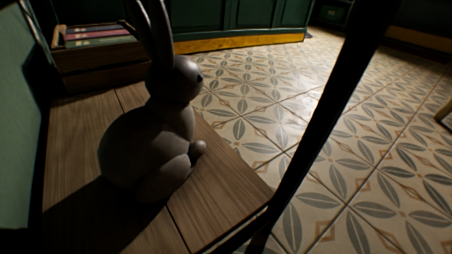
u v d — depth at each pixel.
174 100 0.243
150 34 0.206
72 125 0.398
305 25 1.637
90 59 0.473
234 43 1.282
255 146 0.541
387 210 0.400
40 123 0.408
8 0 0.424
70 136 0.371
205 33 1.113
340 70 0.154
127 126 0.223
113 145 0.215
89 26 0.676
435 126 0.723
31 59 0.475
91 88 0.513
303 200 0.410
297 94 0.830
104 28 0.651
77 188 0.282
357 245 0.336
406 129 0.683
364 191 0.439
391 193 0.438
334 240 0.343
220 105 0.699
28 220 0.245
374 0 0.120
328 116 0.176
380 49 1.959
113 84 0.546
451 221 0.384
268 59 1.192
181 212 0.271
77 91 0.494
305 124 0.649
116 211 0.261
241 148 0.530
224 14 1.118
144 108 0.250
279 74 1.001
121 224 0.247
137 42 0.523
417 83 1.153
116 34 0.589
